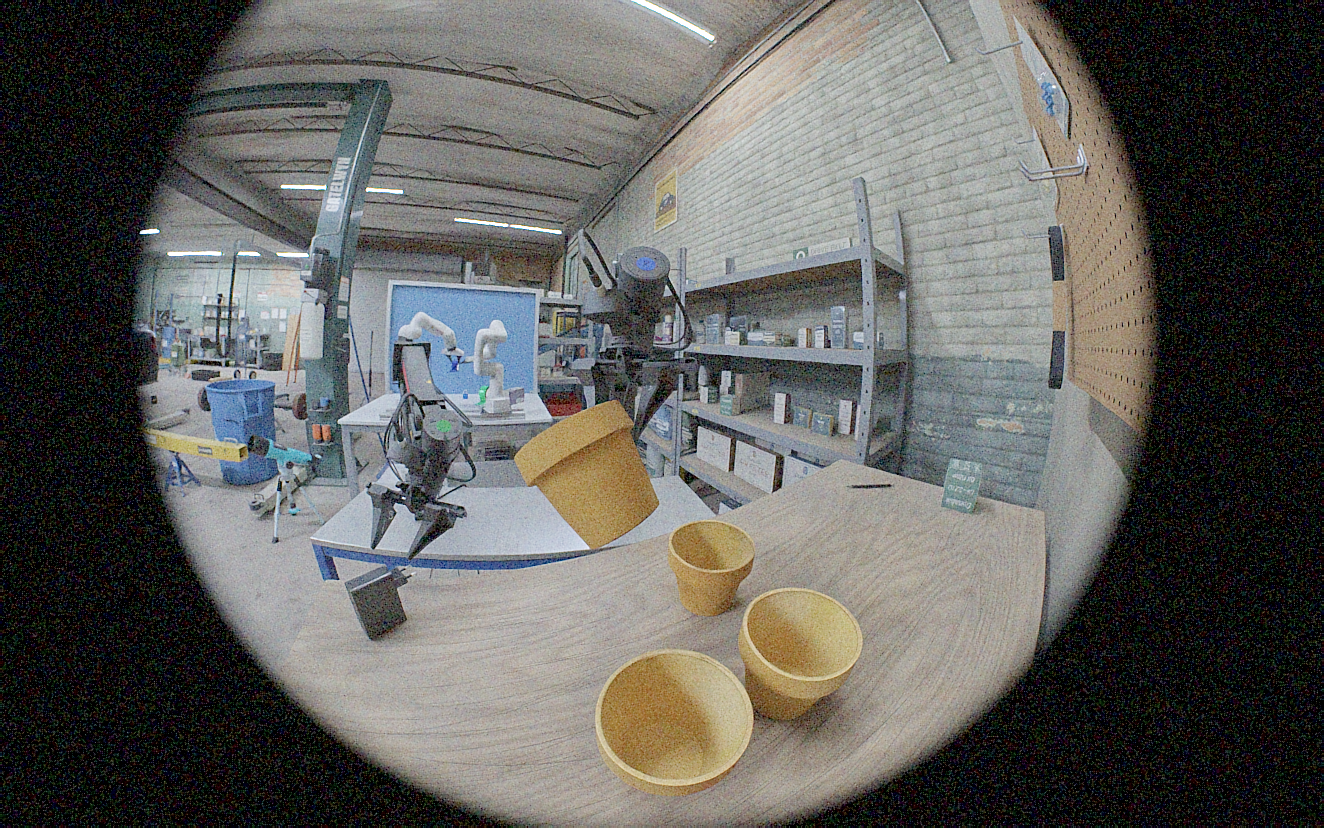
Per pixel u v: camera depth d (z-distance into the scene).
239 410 1.199
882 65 1.063
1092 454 0.202
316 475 1.626
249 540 0.765
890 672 0.179
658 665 0.190
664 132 3.148
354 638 0.187
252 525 0.874
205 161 1.625
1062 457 0.372
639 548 0.483
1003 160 0.686
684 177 2.766
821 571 0.386
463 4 1.402
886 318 1.200
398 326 1.952
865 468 0.760
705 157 2.472
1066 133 0.149
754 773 0.110
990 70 0.625
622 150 3.759
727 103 2.190
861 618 0.273
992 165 0.730
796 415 1.338
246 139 1.835
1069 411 0.376
